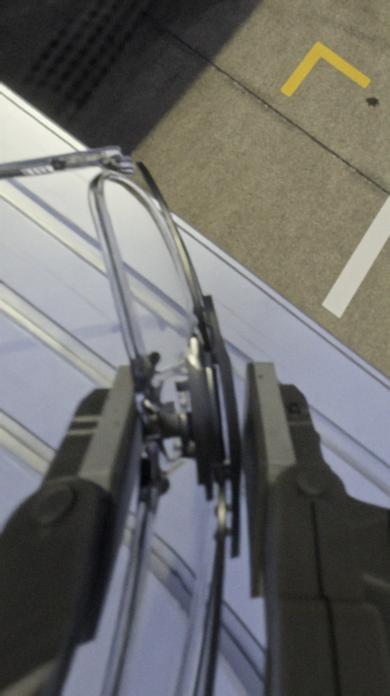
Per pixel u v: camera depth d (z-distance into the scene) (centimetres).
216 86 118.3
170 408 10.7
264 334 23.8
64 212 23.6
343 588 6.7
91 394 11.0
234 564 21.5
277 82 121.2
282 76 121.8
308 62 123.9
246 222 111.7
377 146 121.6
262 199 113.6
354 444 24.4
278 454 9.0
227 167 114.0
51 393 21.7
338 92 123.4
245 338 23.6
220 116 116.7
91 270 23.2
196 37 120.4
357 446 24.4
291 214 113.9
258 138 116.9
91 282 23.0
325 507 7.8
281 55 123.1
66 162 13.6
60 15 116.0
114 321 22.8
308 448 9.8
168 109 115.0
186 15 121.4
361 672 5.6
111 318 22.8
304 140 118.8
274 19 125.2
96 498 7.7
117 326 22.8
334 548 7.2
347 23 128.5
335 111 122.0
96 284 23.1
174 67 117.6
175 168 112.0
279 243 111.9
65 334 23.4
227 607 21.3
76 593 6.6
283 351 23.7
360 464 24.2
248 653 22.1
